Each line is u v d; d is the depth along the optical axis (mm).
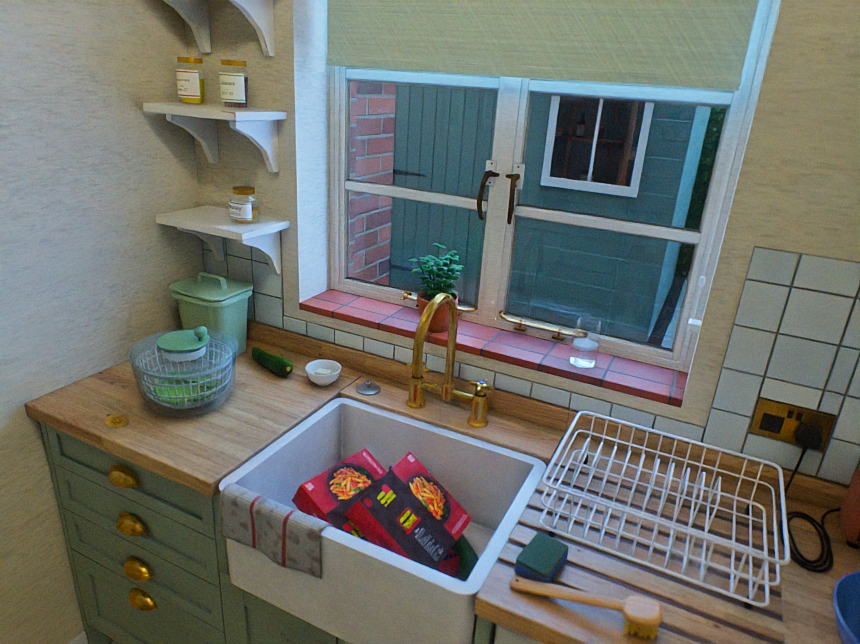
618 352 1602
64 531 1688
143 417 1487
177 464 1322
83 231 1562
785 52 1114
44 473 1612
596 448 1481
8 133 1351
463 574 1361
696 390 1381
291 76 1597
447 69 1501
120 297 1705
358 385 1693
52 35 1390
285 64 1594
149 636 1675
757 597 1070
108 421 1458
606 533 1207
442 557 1277
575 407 1521
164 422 1472
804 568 1142
